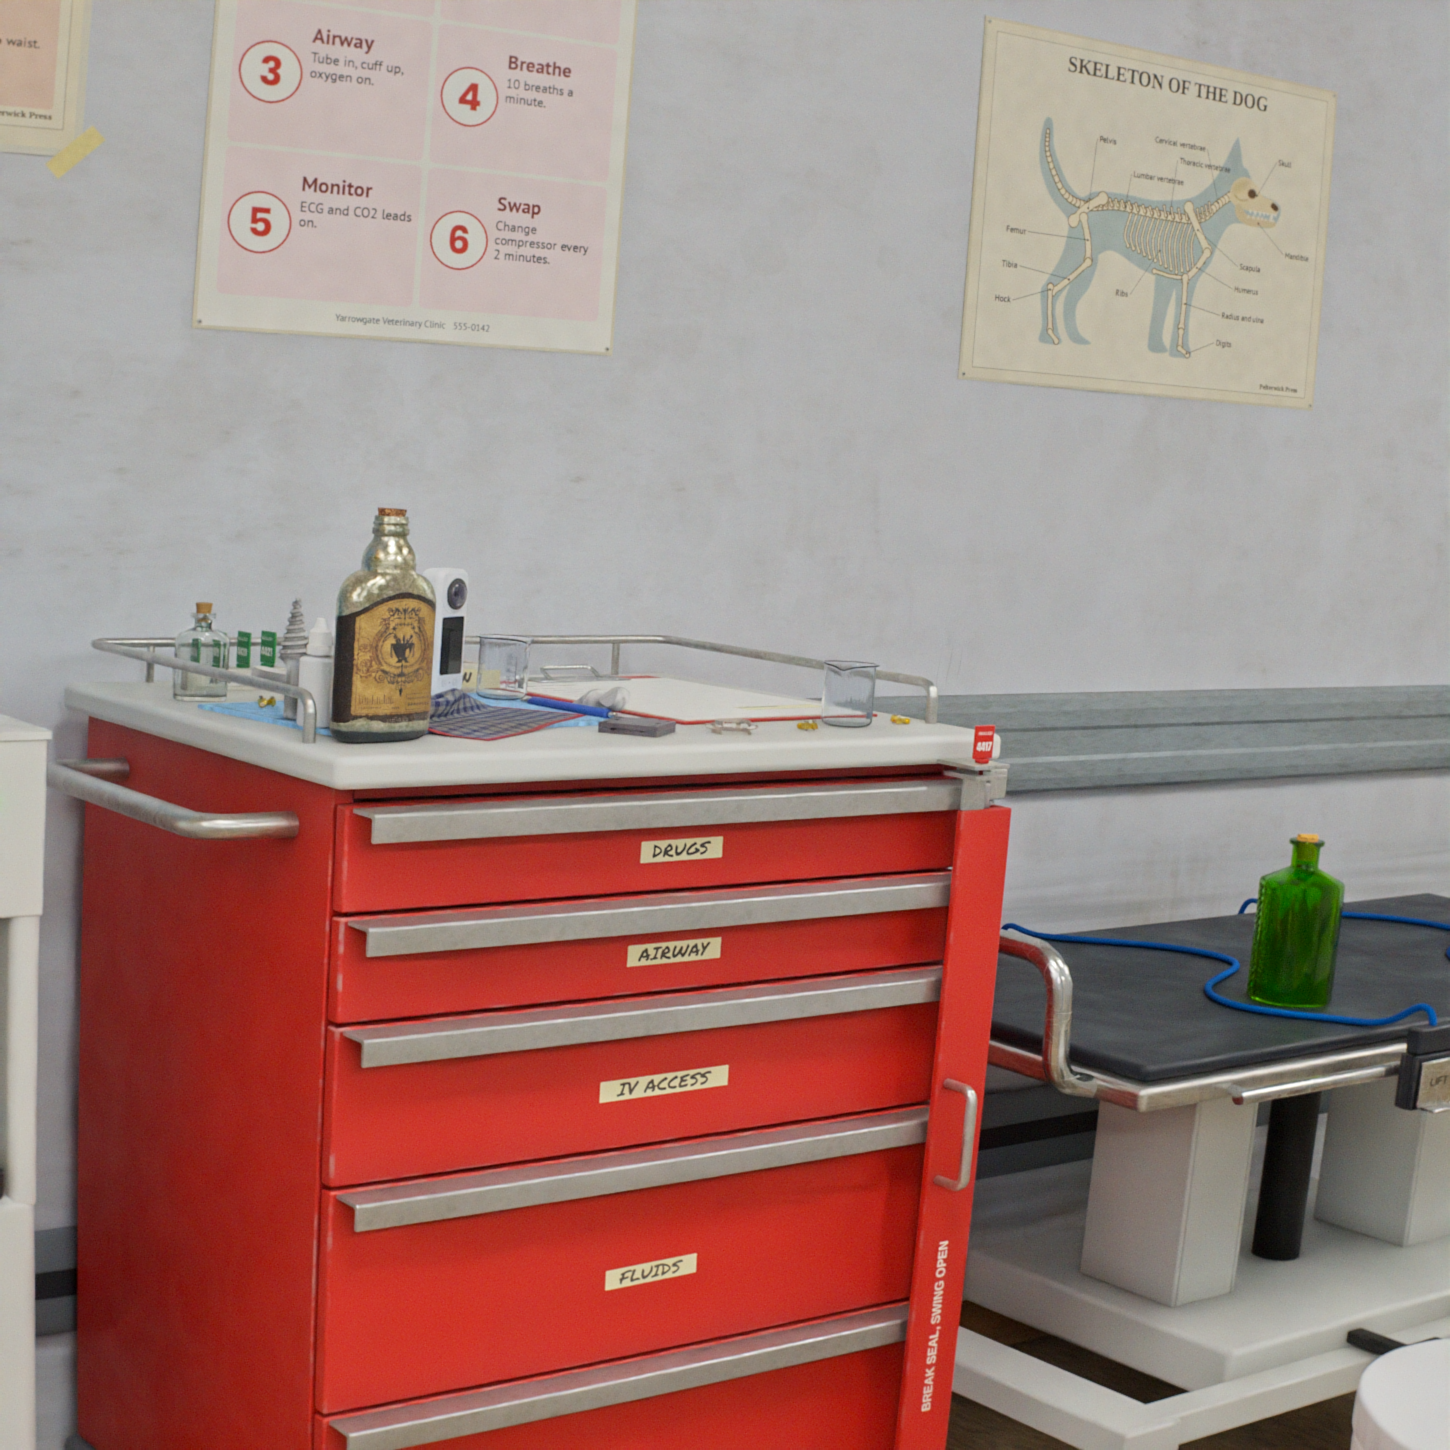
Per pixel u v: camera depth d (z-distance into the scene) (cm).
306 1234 195.2
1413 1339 271.7
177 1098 212.0
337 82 232.9
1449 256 334.4
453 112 240.9
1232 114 304.7
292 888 194.4
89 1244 228.3
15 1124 193.6
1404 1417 190.1
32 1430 198.3
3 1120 194.2
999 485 291.5
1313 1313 270.1
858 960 220.6
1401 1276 283.9
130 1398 223.3
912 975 222.6
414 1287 198.3
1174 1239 269.7
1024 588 296.5
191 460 231.1
